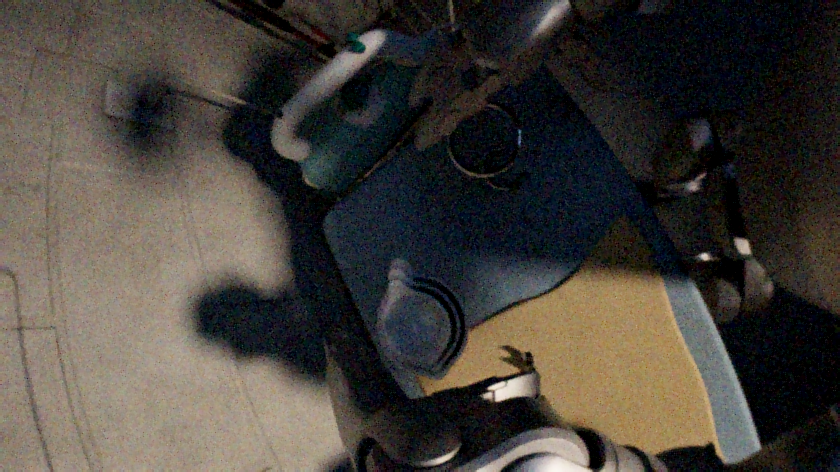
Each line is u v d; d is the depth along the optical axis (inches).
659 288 12.17
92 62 17.61
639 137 41.56
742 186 10.86
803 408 25.16
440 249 17.14
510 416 6.07
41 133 12.82
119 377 11.33
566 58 10.66
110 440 9.48
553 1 8.55
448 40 11.68
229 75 30.35
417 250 17.73
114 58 19.42
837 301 4.72
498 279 15.66
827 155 4.55
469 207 16.58
